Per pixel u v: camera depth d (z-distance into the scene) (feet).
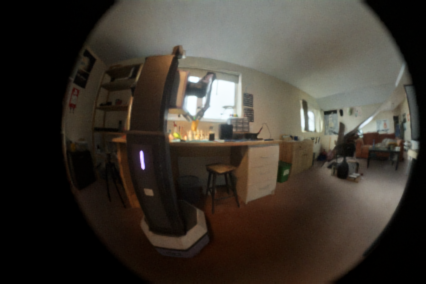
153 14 0.992
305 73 5.448
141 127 0.978
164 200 0.995
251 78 5.804
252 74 5.850
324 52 3.005
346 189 2.496
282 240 1.373
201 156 4.319
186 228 1.165
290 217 2.213
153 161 0.999
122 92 2.630
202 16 1.960
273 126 6.383
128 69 2.208
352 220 0.844
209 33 2.926
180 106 1.535
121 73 2.147
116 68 1.638
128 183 1.650
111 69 1.454
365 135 5.692
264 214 2.580
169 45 3.037
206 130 4.670
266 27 2.596
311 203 2.621
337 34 1.552
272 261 0.787
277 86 6.730
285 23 2.186
